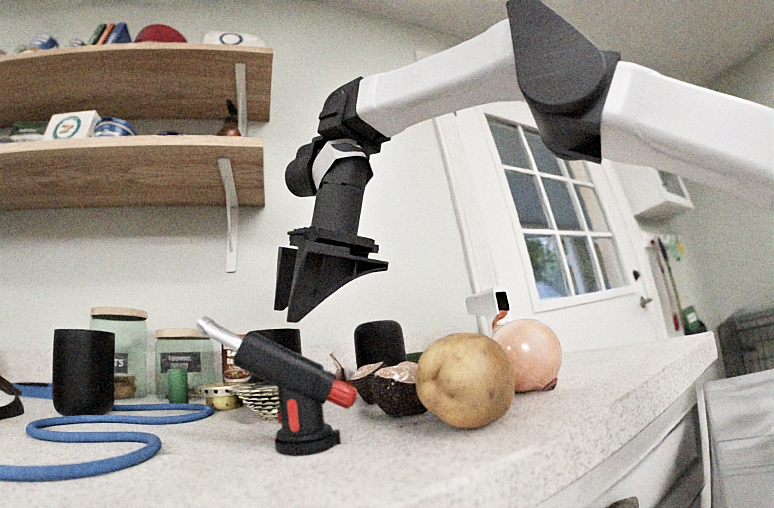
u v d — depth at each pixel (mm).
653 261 1393
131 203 608
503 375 186
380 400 258
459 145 1058
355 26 1138
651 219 1550
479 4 1207
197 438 216
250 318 652
